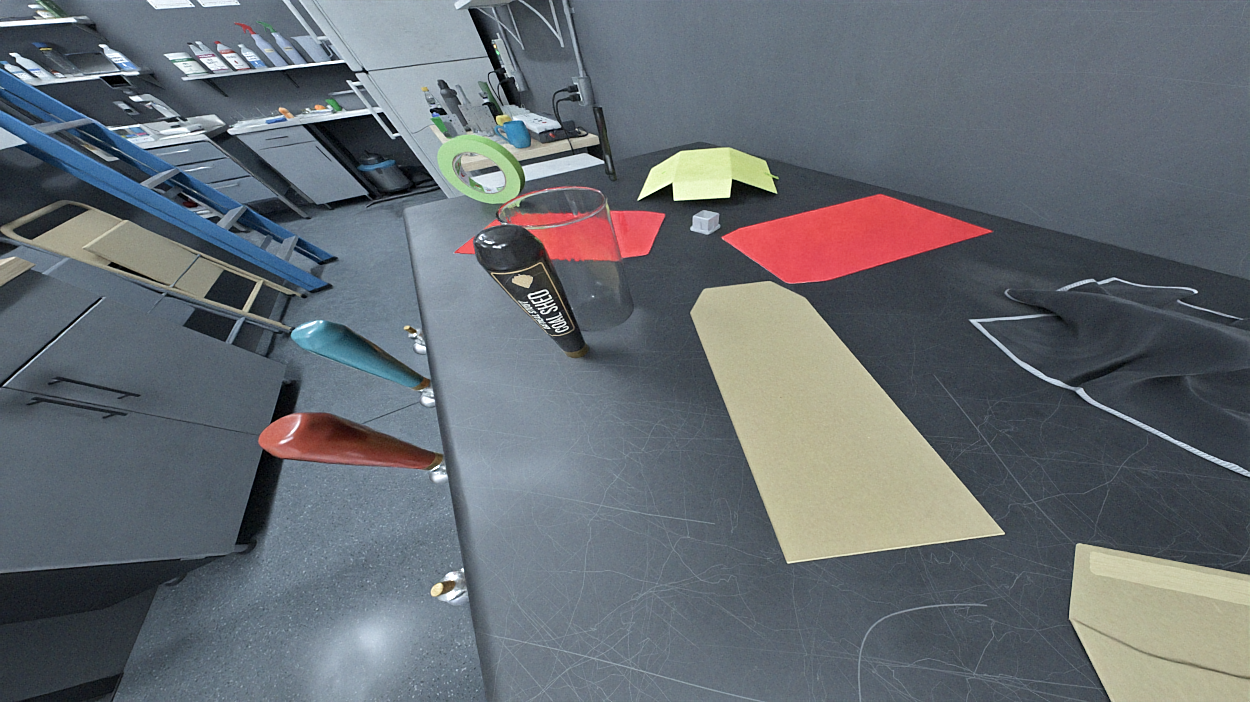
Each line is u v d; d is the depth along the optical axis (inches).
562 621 5.88
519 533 6.99
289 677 30.89
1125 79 12.63
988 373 8.96
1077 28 12.86
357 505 42.33
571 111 58.08
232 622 34.36
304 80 110.31
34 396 30.37
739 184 20.67
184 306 56.26
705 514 6.96
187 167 99.15
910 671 5.10
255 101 108.99
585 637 5.70
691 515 6.97
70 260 46.02
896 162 20.65
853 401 8.60
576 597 6.11
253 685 30.69
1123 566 5.79
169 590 37.00
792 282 12.62
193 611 35.35
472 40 69.05
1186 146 12.37
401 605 34.24
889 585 5.87
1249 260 12.63
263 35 99.89
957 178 18.58
